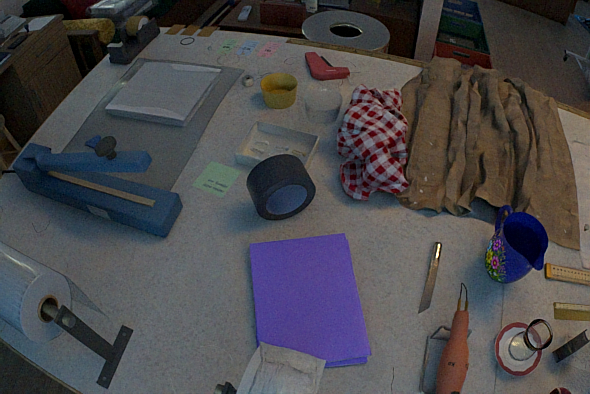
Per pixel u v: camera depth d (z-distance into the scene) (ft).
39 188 2.505
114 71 3.617
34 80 5.803
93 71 3.654
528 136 2.770
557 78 8.772
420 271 2.259
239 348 1.996
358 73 3.458
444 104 3.171
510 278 2.005
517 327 1.946
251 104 3.194
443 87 3.203
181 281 2.240
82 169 2.224
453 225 2.452
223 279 2.251
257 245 2.319
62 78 6.528
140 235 2.433
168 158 2.841
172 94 3.168
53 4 6.826
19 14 6.541
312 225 2.474
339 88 3.316
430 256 2.319
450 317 2.068
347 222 2.484
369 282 2.228
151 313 2.109
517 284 2.164
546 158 2.746
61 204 2.591
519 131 2.789
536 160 2.570
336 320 2.029
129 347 1.974
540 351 1.828
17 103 5.997
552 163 2.772
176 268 2.292
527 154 2.644
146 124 3.084
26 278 1.393
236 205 2.574
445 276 2.231
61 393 4.273
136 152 2.049
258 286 2.158
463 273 2.237
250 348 1.997
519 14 11.229
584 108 8.020
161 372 1.895
